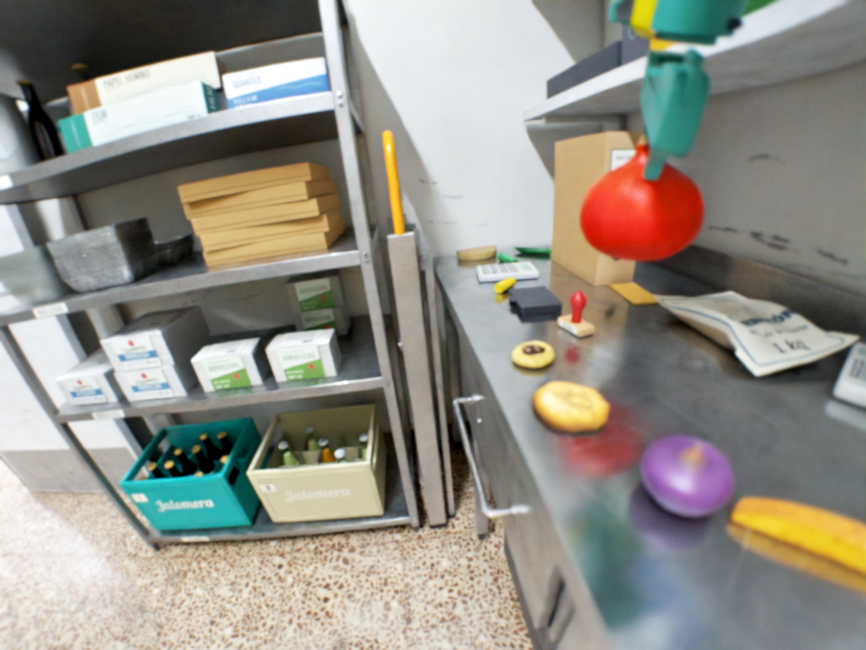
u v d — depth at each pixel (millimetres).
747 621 171
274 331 1175
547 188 1110
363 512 1079
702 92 243
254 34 777
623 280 752
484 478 935
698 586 198
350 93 896
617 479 294
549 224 1166
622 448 326
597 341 527
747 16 292
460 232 1151
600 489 287
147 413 815
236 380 839
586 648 279
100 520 1212
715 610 181
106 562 1037
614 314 610
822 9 235
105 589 943
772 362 387
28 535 1121
